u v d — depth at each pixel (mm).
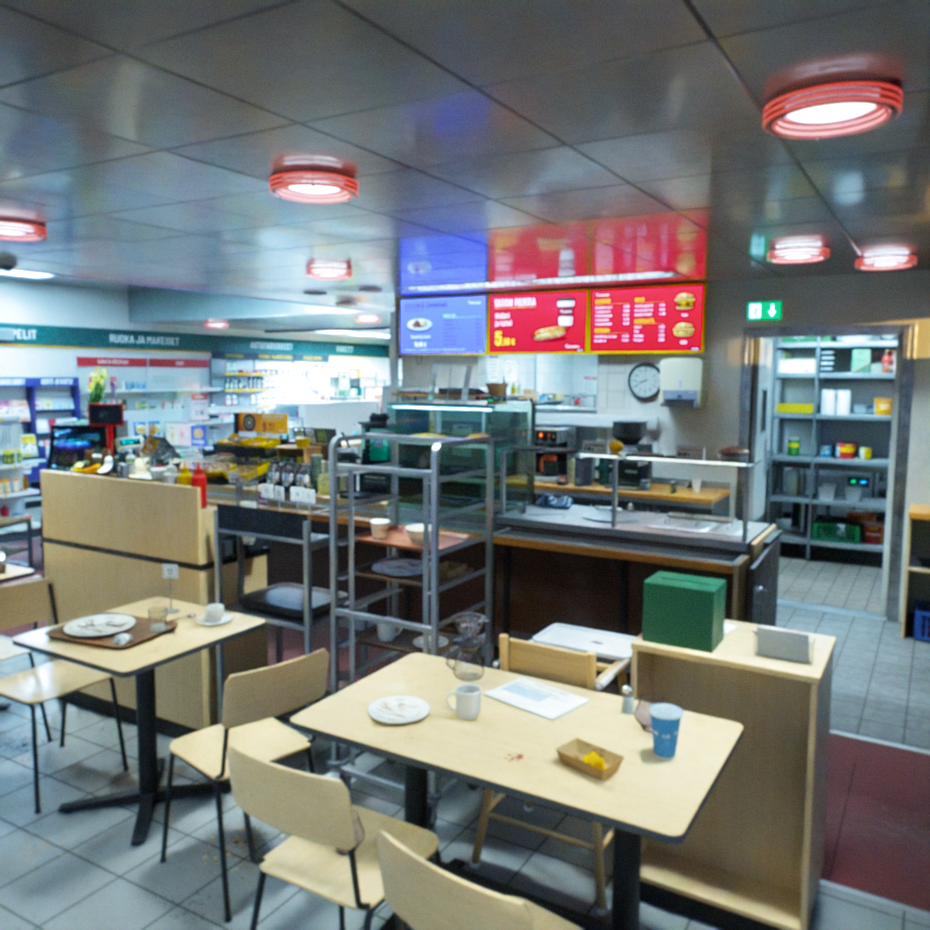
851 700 4484
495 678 2790
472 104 2211
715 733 2377
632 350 6673
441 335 7603
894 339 7345
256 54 1878
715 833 2786
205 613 3371
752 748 2697
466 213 3711
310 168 2915
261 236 4381
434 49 1840
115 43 1825
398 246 4689
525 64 1925
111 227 4151
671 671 2816
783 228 4056
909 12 1650
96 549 4116
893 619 5920
